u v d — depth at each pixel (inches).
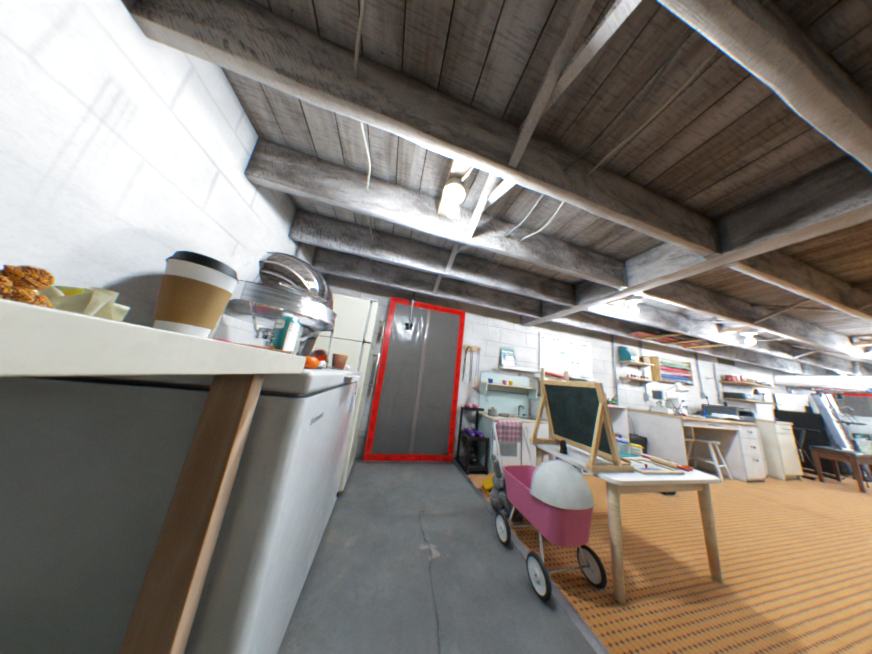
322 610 28.39
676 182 39.30
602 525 53.79
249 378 15.46
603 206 36.16
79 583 13.15
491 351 101.86
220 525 14.56
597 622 30.58
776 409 160.63
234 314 27.69
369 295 90.48
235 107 33.91
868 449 158.31
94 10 18.74
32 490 13.31
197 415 16.14
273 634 20.27
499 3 22.95
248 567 15.39
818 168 34.68
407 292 95.51
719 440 109.52
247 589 15.21
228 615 14.66
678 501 72.08
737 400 147.72
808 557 50.38
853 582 44.00
